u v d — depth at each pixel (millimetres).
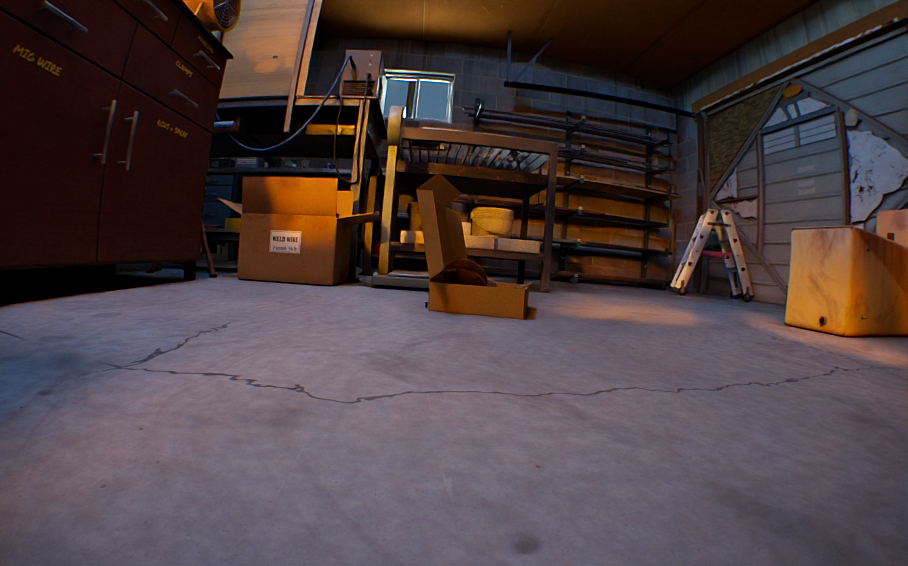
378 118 2139
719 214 3143
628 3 2931
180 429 239
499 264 4410
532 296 1781
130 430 217
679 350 685
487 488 222
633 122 4415
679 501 200
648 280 4110
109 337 431
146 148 930
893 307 988
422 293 1526
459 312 1021
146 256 1008
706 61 3583
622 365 554
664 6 2834
